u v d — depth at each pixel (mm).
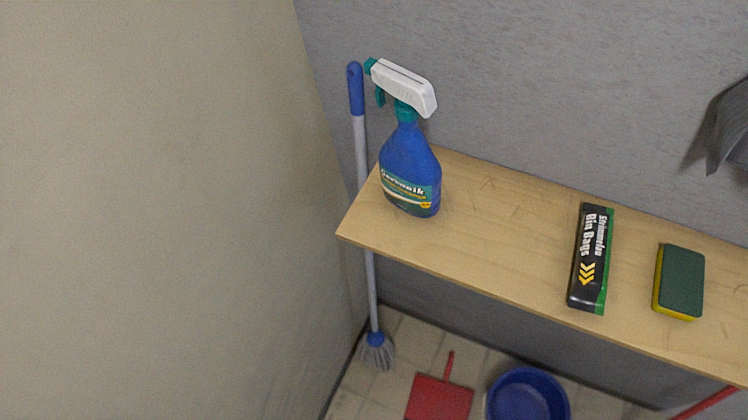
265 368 981
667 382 1310
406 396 1674
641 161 621
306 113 782
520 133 676
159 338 596
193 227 596
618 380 1473
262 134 678
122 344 527
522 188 731
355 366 1734
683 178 612
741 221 630
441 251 670
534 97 605
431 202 656
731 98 442
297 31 669
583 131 620
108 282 477
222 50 532
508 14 514
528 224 695
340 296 1329
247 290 794
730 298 625
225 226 667
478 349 1767
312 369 1308
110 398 529
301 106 758
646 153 605
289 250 903
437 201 669
